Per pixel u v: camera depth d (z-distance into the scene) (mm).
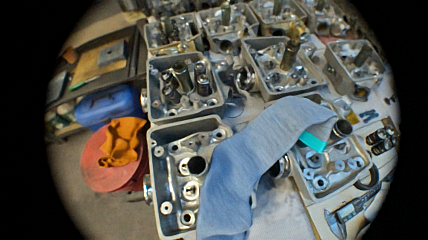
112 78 719
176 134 308
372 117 345
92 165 617
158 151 260
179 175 261
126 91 824
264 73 338
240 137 266
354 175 229
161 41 447
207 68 366
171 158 268
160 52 422
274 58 368
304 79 306
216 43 441
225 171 236
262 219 276
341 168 225
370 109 361
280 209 281
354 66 332
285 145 230
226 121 371
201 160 228
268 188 299
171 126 276
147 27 454
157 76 344
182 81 303
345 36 497
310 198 211
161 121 284
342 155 257
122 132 671
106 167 569
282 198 289
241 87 361
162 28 443
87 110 798
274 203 287
